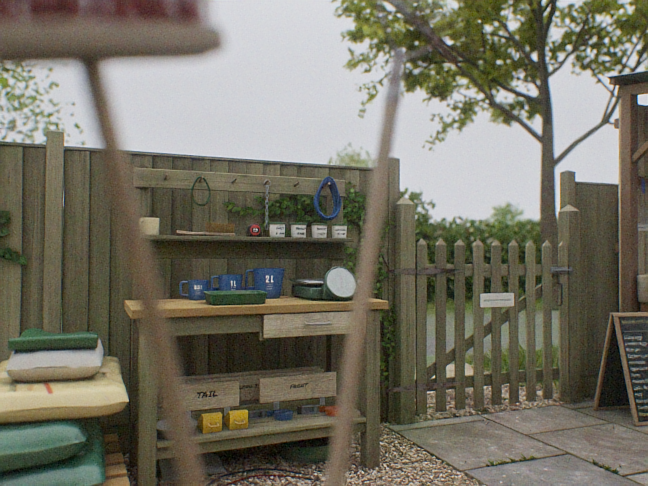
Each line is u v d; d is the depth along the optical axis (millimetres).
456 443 3015
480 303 3551
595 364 4031
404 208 3355
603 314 4069
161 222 2911
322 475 2582
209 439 2382
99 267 2795
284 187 2958
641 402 3398
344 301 2660
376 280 3357
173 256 2737
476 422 3387
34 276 2692
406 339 3346
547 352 3753
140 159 2878
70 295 2747
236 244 2856
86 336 2101
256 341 3091
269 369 3122
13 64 511
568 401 3833
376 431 2680
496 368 3594
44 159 2707
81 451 2056
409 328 3355
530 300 3707
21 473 1884
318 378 2831
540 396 4008
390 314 3368
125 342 2833
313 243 3016
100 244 2797
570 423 3397
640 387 3423
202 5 630
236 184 2861
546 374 3746
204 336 2983
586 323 4002
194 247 2776
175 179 2746
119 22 549
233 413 2473
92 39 525
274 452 2862
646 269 4085
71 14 535
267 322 2476
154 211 2903
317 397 2828
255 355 3089
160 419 2534
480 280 3556
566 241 3860
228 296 2448
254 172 3103
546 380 3746
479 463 2732
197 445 2379
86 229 2770
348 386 828
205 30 610
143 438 2281
